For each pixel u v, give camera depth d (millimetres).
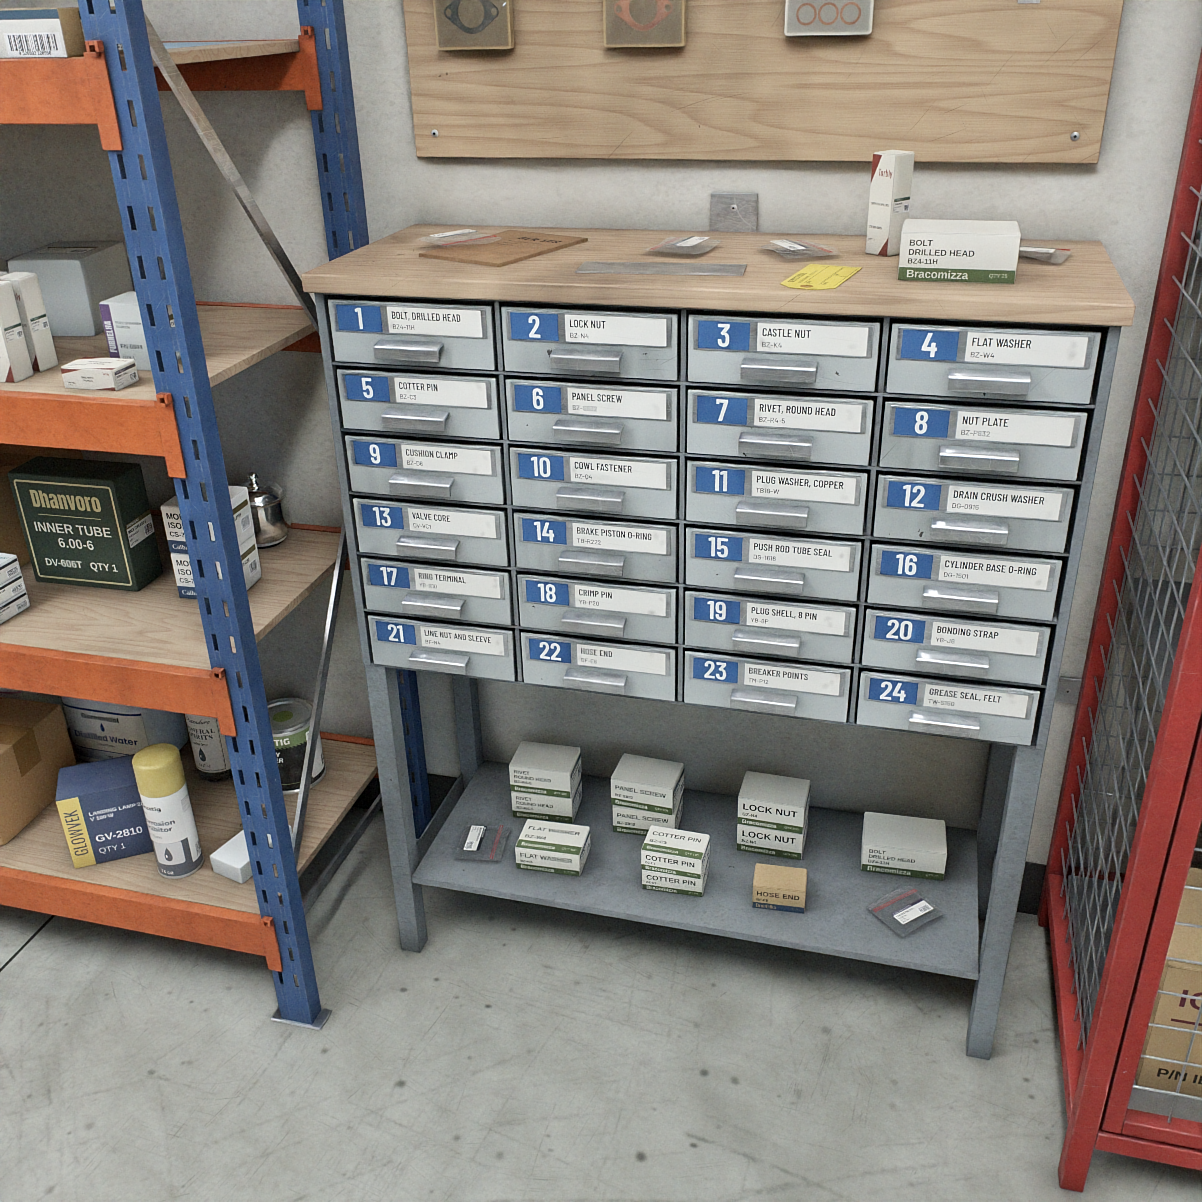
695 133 1480
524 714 1983
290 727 1871
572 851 1757
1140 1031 1323
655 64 1456
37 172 1772
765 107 1445
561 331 1320
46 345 1438
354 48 1565
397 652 1584
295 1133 1555
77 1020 1737
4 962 1846
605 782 1975
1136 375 1488
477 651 1546
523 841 1780
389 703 1635
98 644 1545
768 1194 1461
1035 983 1758
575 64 1481
